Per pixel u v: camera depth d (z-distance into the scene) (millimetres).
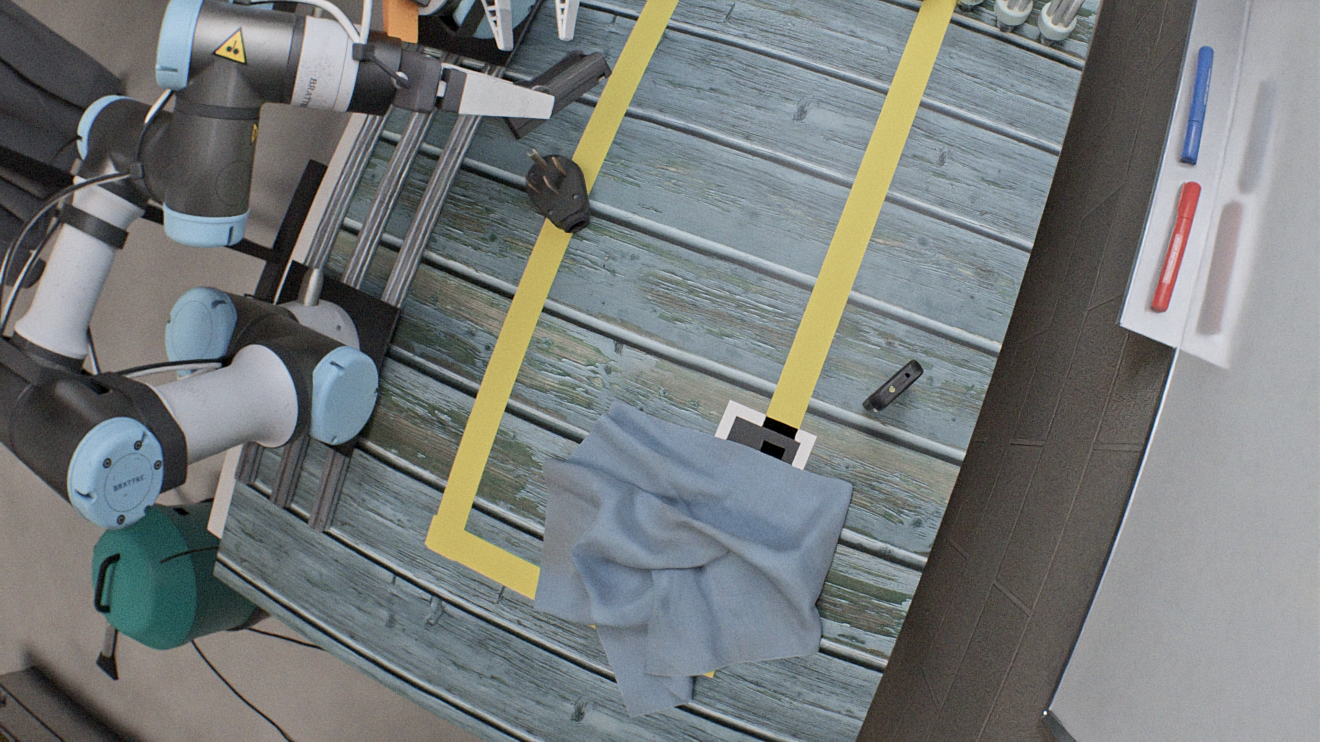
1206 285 630
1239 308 549
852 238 795
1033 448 1066
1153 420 643
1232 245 599
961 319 781
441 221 809
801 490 757
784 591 700
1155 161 944
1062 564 765
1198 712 389
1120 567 594
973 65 823
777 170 808
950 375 773
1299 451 400
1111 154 1208
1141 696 464
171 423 405
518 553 753
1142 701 460
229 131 392
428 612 743
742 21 837
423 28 820
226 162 398
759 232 799
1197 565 470
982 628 950
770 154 811
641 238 800
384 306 768
